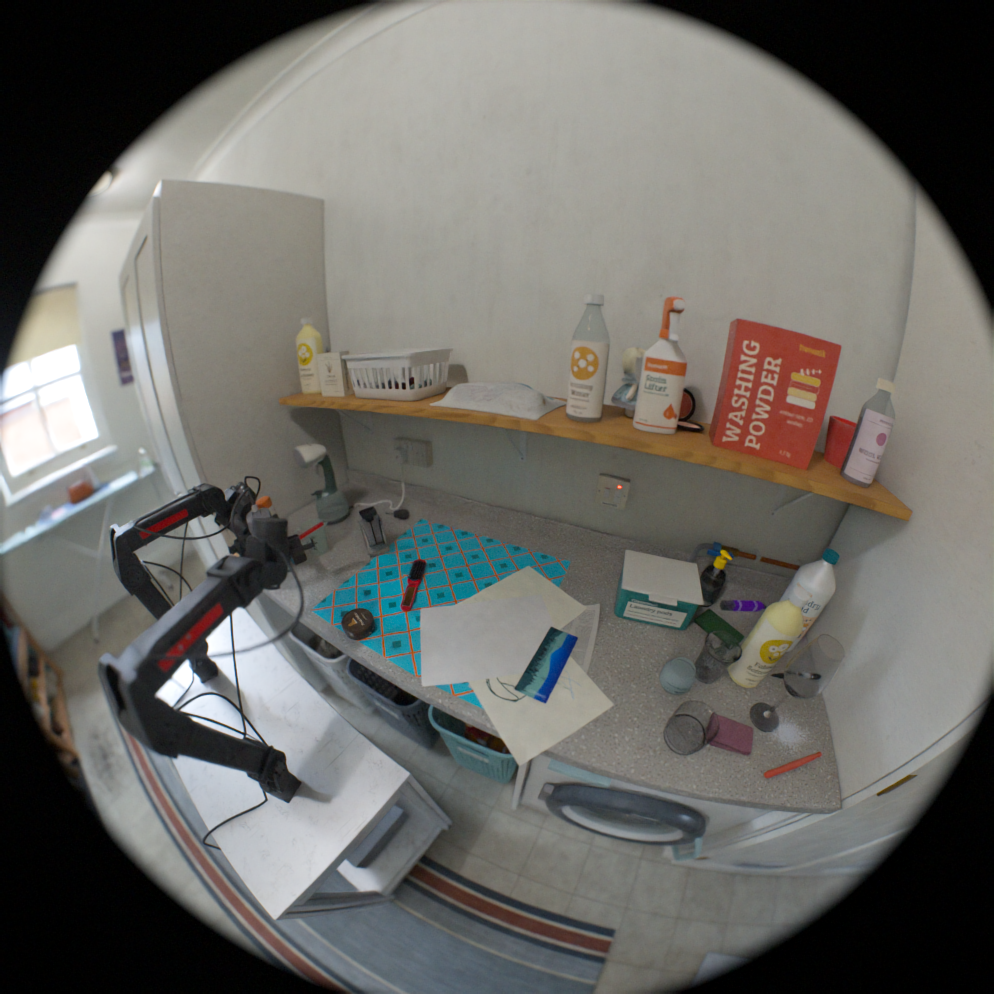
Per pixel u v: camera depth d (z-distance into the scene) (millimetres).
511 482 1000
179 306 537
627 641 661
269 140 703
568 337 738
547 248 650
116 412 1342
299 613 354
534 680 581
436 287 806
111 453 1352
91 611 1253
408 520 1077
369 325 954
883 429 345
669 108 366
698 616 701
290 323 880
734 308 546
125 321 711
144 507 1680
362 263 854
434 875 691
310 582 786
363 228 792
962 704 139
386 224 761
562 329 734
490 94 469
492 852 785
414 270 805
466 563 892
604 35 290
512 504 1036
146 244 429
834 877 403
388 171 669
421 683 566
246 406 830
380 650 623
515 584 822
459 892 644
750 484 695
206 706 514
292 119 631
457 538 994
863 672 373
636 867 699
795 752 377
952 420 248
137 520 409
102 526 1360
